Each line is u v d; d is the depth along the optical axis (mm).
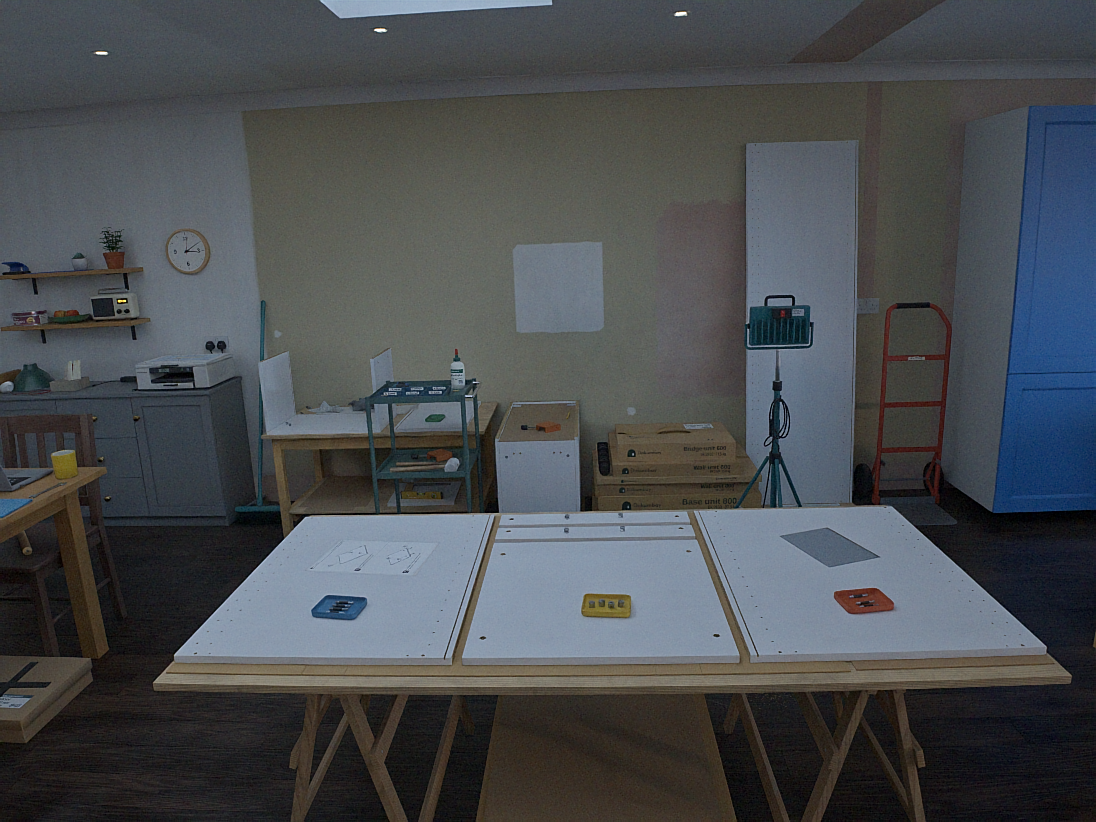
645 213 4123
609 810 1797
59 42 2821
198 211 4241
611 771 1931
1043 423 3660
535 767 1958
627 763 1959
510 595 1778
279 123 4109
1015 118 3451
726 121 3991
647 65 3800
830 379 4129
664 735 2064
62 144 4191
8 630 3103
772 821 1966
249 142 4140
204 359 4134
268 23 2774
